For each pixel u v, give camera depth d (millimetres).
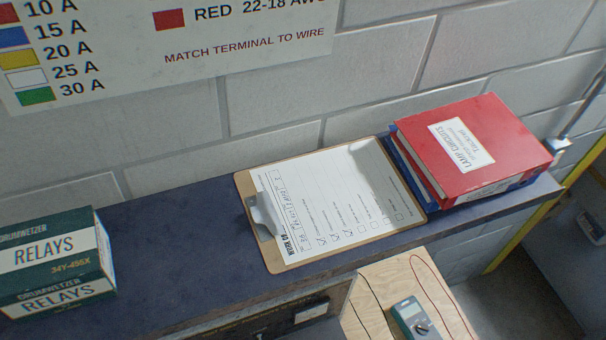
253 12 676
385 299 1482
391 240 859
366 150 978
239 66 745
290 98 855
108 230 832
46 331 721
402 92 971
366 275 1526
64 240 707
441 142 903
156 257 808
